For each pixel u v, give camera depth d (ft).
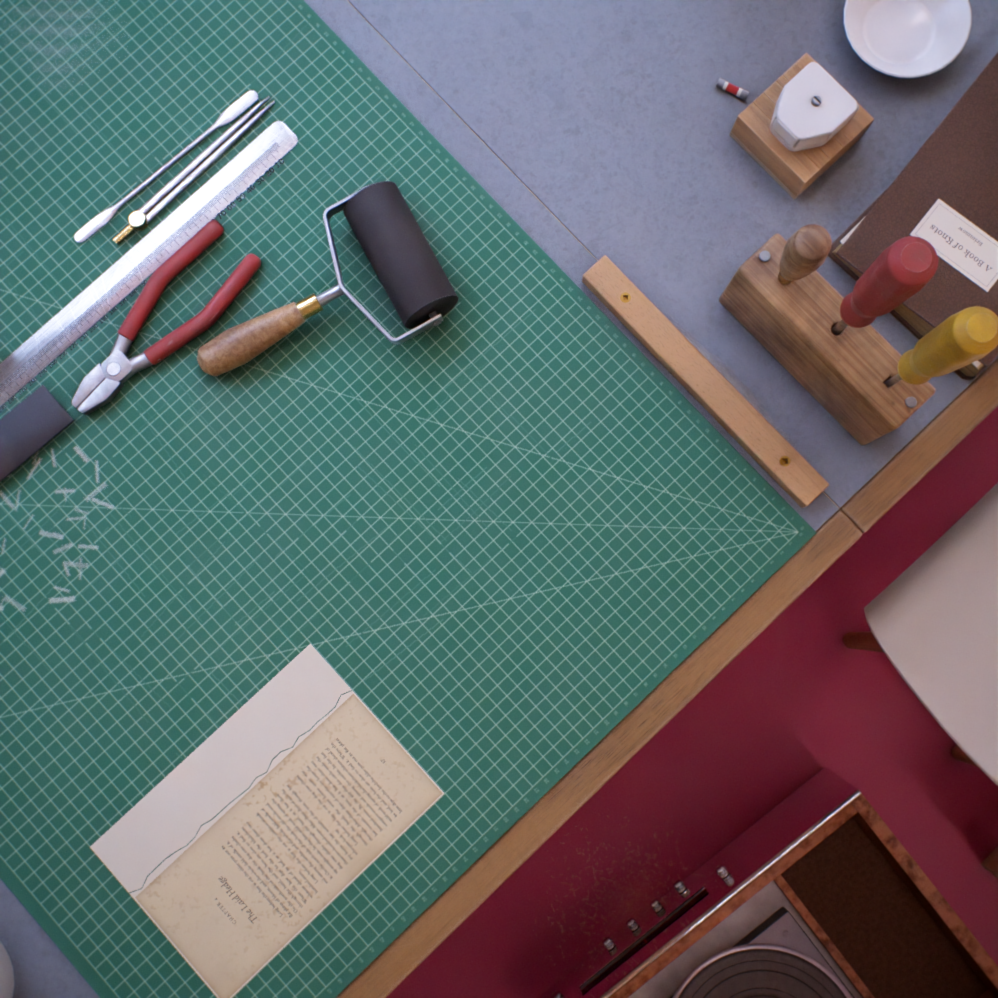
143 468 2.574
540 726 2.495
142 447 2.580
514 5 2.729
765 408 2.598
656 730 2.504
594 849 5.231
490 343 2.610
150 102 2.689
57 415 2.565
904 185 2.577
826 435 2.589
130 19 2.716
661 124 2.688
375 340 2.612
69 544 2.552
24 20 2.716
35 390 2.599
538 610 2.529
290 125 2.681
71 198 2.658
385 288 2.537
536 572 2.540
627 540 2.549
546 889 5.209
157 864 2.458
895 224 2.565
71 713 2.502
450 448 2.578
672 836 5.238
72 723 2.500
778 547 2.546
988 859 5.191
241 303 2.624
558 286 2.627
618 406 2.589
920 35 2.700
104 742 2.494
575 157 2.679
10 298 2.627
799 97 2.521
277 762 2.486
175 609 2.532
